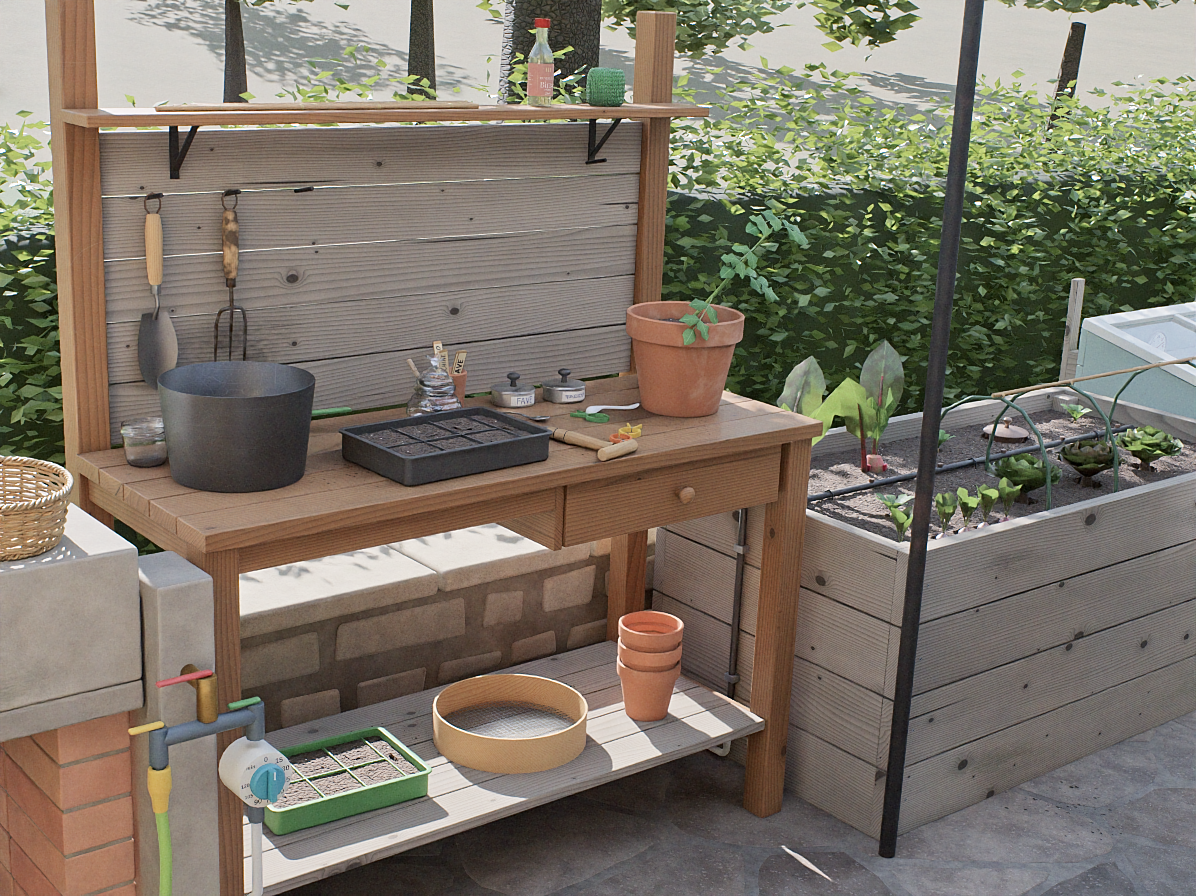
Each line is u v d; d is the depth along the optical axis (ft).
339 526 8.278
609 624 12.126
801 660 11.211
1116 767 12.096
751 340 18.638
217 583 7.987
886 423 12.654
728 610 11.731
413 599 11.182
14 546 7.326
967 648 10.931
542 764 10.049
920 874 10.491
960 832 11.043
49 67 8.564
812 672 11.143
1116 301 23.061
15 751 8.270
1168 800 11.627
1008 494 11.469
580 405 10.535
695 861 10.520
